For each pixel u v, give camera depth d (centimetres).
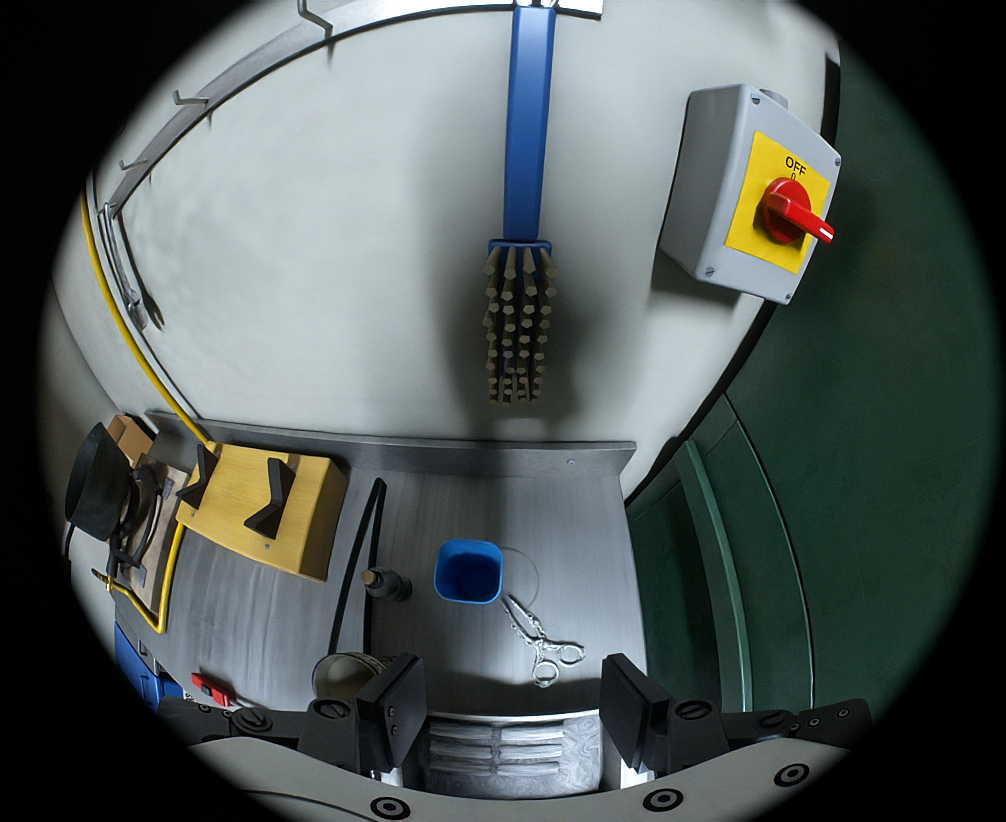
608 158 13.7
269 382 28.0
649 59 7.7
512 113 10.8
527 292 16.1
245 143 8.6
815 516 13.4
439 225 17.3
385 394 30.1
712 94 7.2
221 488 26.9
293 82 6.5
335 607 25.6
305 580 27.1
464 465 38.7
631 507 50.3
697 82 8.2
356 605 26.5
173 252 12.3
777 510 17.8
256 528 21.7
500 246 17.6
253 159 10.0
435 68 8.7
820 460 13.9
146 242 9.3
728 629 17.7
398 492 38.5
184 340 20.9
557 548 34.5
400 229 17.2
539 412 32.7
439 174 14.5
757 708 9.1
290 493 29.1
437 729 15.4
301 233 16.0
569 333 24.6
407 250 18.5
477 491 39.7
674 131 11.5
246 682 12.5
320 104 8.8
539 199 15.1
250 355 24.5
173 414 33.5
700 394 30.8
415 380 28.6
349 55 6.4
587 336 24.9
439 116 11.5
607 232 17.8
